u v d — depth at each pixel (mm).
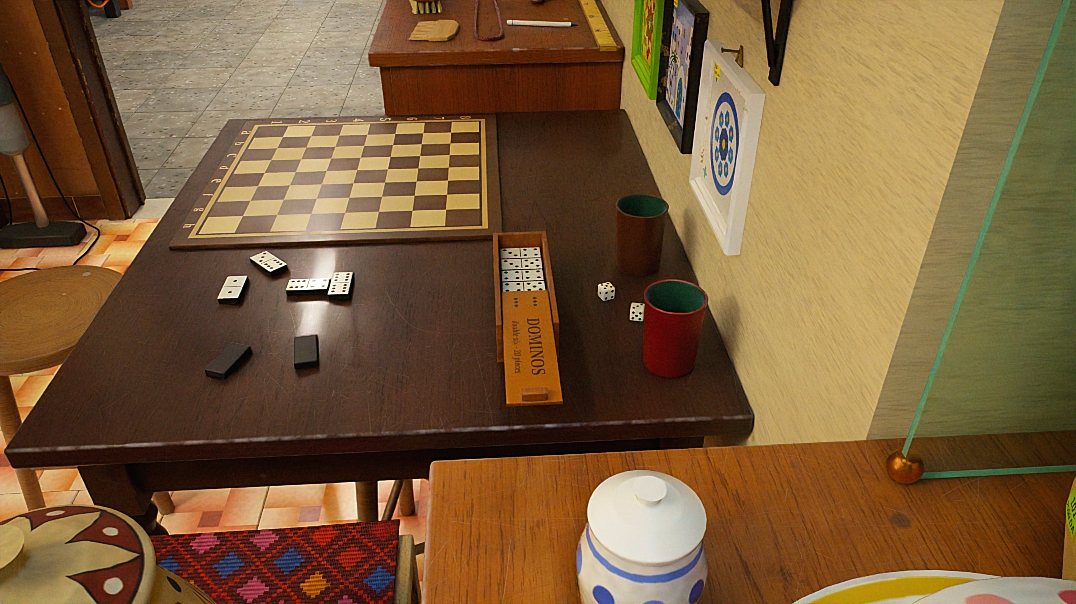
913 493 508
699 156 928
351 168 1250
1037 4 390
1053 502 502
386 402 807
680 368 829
